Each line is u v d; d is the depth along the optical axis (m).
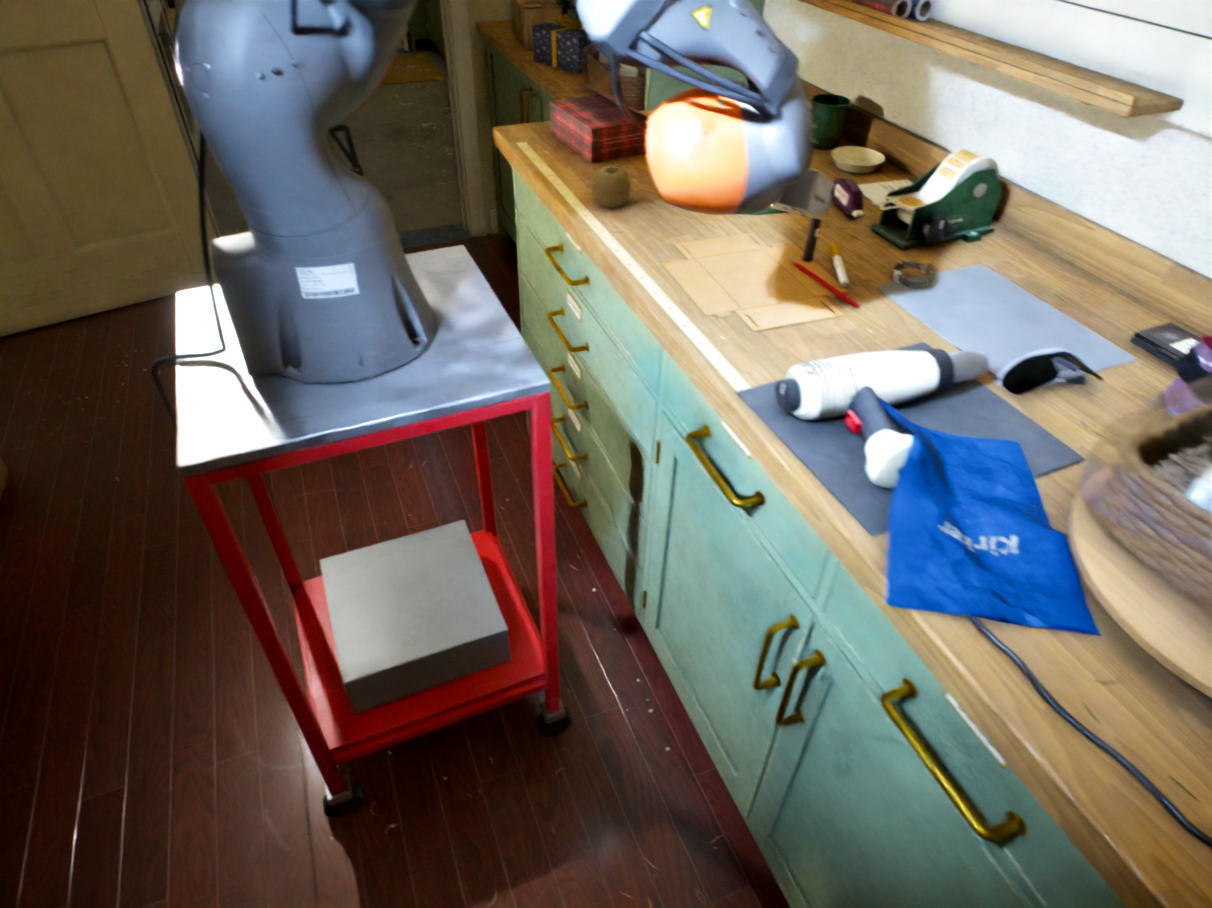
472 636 1.368
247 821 1.424
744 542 1.092
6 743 1.530
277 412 0.924
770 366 1.019
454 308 1.118
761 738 1.197
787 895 1.250
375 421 0.916
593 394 1.600
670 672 1.550
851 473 0.854
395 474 2.154
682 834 1.422
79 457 2.181
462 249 1.263
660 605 1.530
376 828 1.419
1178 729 0.629
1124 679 0.664
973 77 1.385
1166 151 1.110
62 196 2.514
